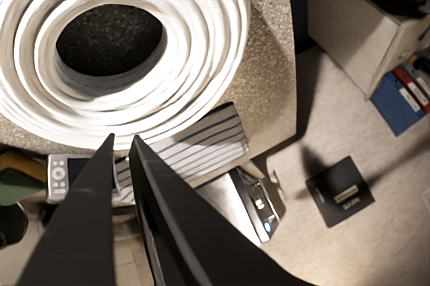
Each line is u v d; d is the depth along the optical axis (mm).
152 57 134
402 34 541
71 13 59
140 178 56
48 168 185
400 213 870
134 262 547
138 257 586
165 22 85
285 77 254
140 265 571
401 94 775
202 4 80
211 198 672
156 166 52
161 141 268
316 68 1326
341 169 1016
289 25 174
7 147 150
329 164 1130
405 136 964
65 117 101
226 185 665
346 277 895
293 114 373
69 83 98
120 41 129
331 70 1277
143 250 625
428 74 956
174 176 52
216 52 111
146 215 53
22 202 250
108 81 132
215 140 328
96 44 121
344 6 790
